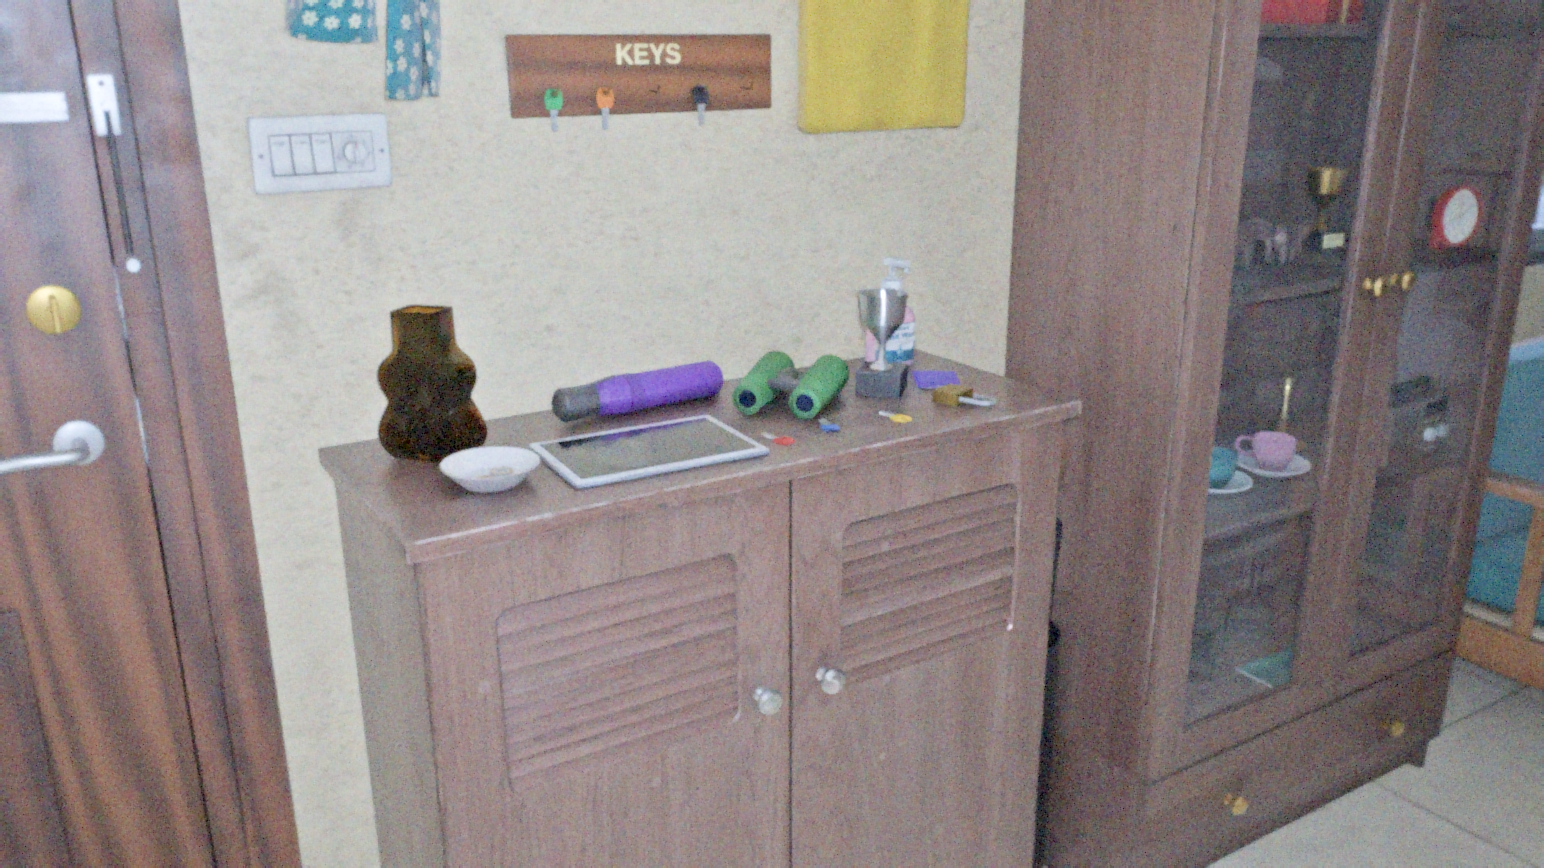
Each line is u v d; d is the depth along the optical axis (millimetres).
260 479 1487
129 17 1280
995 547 1697
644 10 1595
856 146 1825
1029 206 1985
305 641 1569
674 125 1659
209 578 1469
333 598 1574
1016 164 1994
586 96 1568
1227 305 1778
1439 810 2384
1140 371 1847
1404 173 1927
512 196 1564
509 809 1380
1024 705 1813
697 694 1487
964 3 1770
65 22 1264
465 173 1525
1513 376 2494
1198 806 2076
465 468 1398
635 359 1719
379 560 1392
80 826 1478
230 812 1569
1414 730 2422
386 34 1434
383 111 1454
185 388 1401
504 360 1615
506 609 1315
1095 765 2074
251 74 1369
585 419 1617
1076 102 1865
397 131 1468
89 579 1413
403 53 1338
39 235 1300
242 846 1590
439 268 1538
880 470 1545
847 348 1913
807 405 1605
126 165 1323
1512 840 2294
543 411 1653
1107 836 2078
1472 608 2589
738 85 1679
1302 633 2119
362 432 1539
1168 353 1796
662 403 1656
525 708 1366
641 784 1470
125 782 1493
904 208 1902
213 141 1366
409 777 1450
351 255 1477
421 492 1358
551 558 1326
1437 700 2441
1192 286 1742
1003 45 1924
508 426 1589
